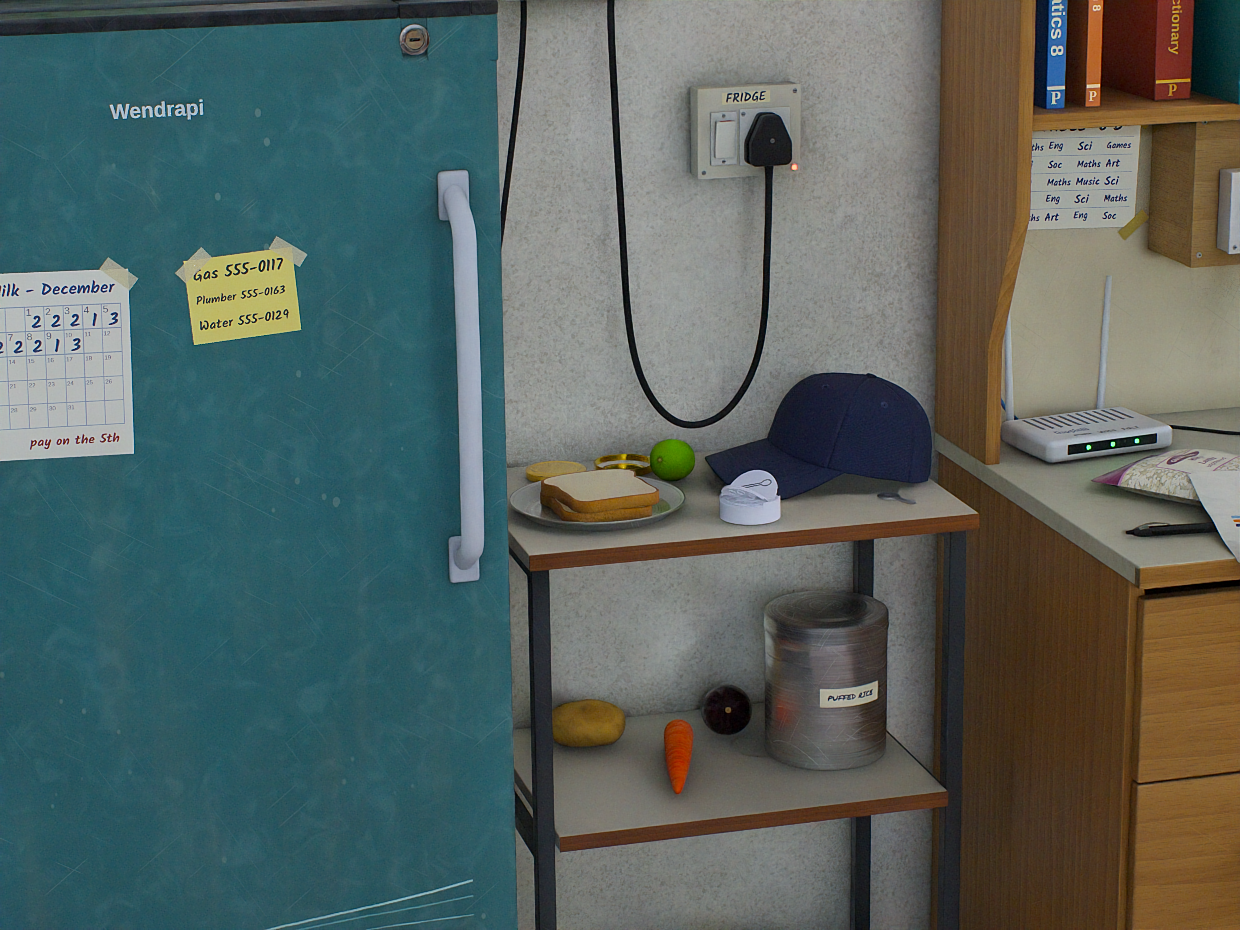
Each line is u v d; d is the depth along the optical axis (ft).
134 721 8.541
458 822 8.902
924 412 10.634
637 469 10.732
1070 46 10.565
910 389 11.313
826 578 11.425
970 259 10.827
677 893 11.606
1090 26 10.405
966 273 10.877
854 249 11.100
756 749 10.947
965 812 11.395
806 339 11.142
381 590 8.642
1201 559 9.685
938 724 11.605
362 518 8.569
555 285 10.818
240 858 8.741
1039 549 10.453
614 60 10.502
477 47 8.300
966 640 11.229
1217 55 10.614
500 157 10.636
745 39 10.770
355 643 8.663
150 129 8.110
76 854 8.599
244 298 8.303
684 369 11.040
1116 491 10.489
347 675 8.682
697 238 10.920
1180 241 11.080
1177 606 9.731
